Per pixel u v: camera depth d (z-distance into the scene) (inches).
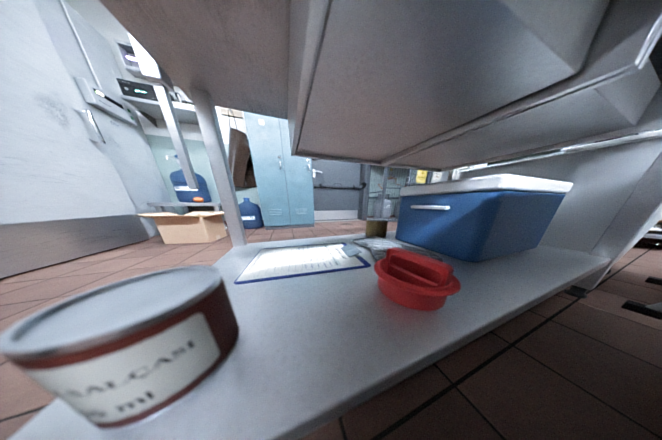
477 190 13.36
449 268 7.74
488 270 13.15
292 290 10.14
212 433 3.85
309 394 4.63
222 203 18.12
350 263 14.40
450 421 7.83
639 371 10.16
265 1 8.07
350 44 6.57
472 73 8.04
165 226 40.08
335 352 5.93
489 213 12.95
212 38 9.89
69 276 23.38
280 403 4.42
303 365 5.46
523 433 7.42
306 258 15.69
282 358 5.71
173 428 3.93
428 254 15.22
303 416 4.16
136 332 3.38
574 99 10.06
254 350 6.02
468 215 14.15
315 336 6.65
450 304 8.74
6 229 23.04
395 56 7.11
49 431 3.88
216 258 30.88
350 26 5.90
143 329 3.46
